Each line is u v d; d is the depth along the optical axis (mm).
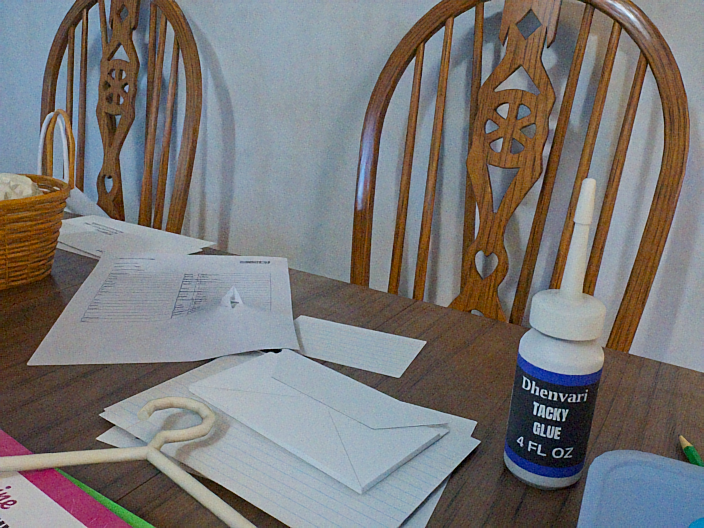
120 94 1304
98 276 700
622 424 467
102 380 490
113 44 1306
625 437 451
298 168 1268
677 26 883
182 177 1222
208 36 1302
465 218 1010
